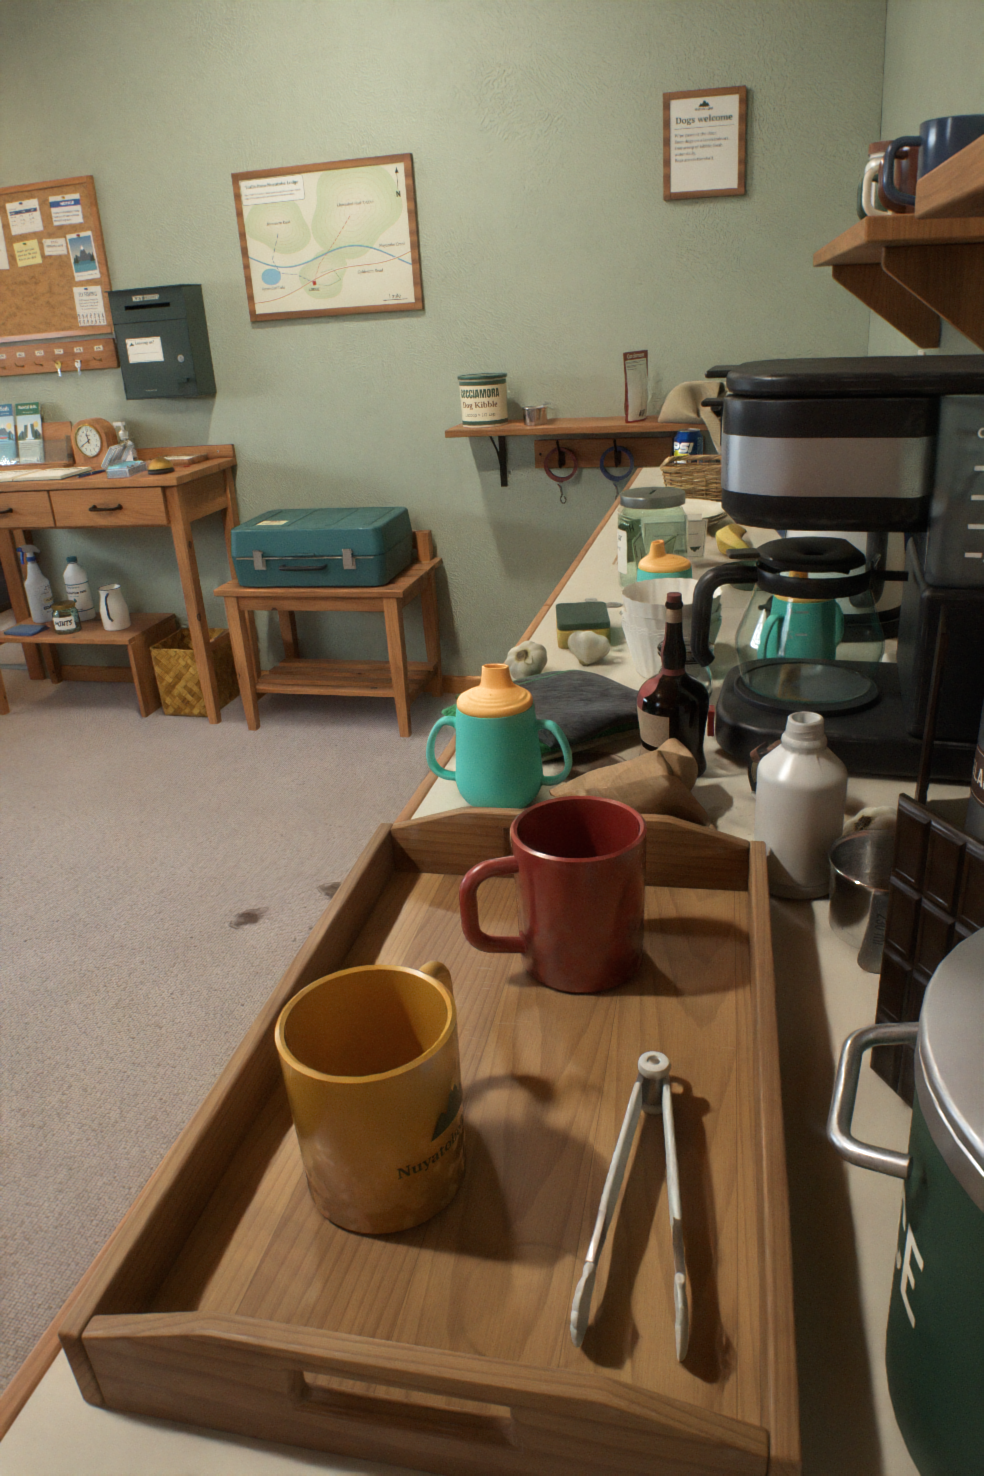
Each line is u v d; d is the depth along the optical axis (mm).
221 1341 354
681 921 672
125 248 3297
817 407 758
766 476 793
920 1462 343
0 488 3302
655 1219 454
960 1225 295
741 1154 485
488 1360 341
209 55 2993
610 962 599
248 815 2849
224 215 3179
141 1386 379
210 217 3192
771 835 692
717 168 2789
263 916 2363
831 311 2881
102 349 3438
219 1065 1894
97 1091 1842
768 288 2897
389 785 2976
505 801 831
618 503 2079
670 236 2903
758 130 2740
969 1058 306
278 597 3214
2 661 4341
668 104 2749
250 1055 521
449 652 3609
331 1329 411
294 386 3354
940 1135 300
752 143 2757
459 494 3368
